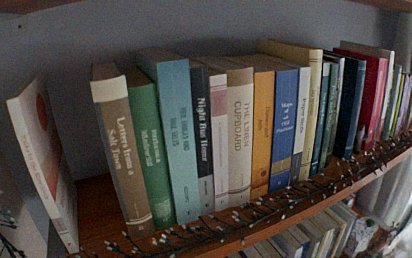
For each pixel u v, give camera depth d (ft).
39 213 1.630
